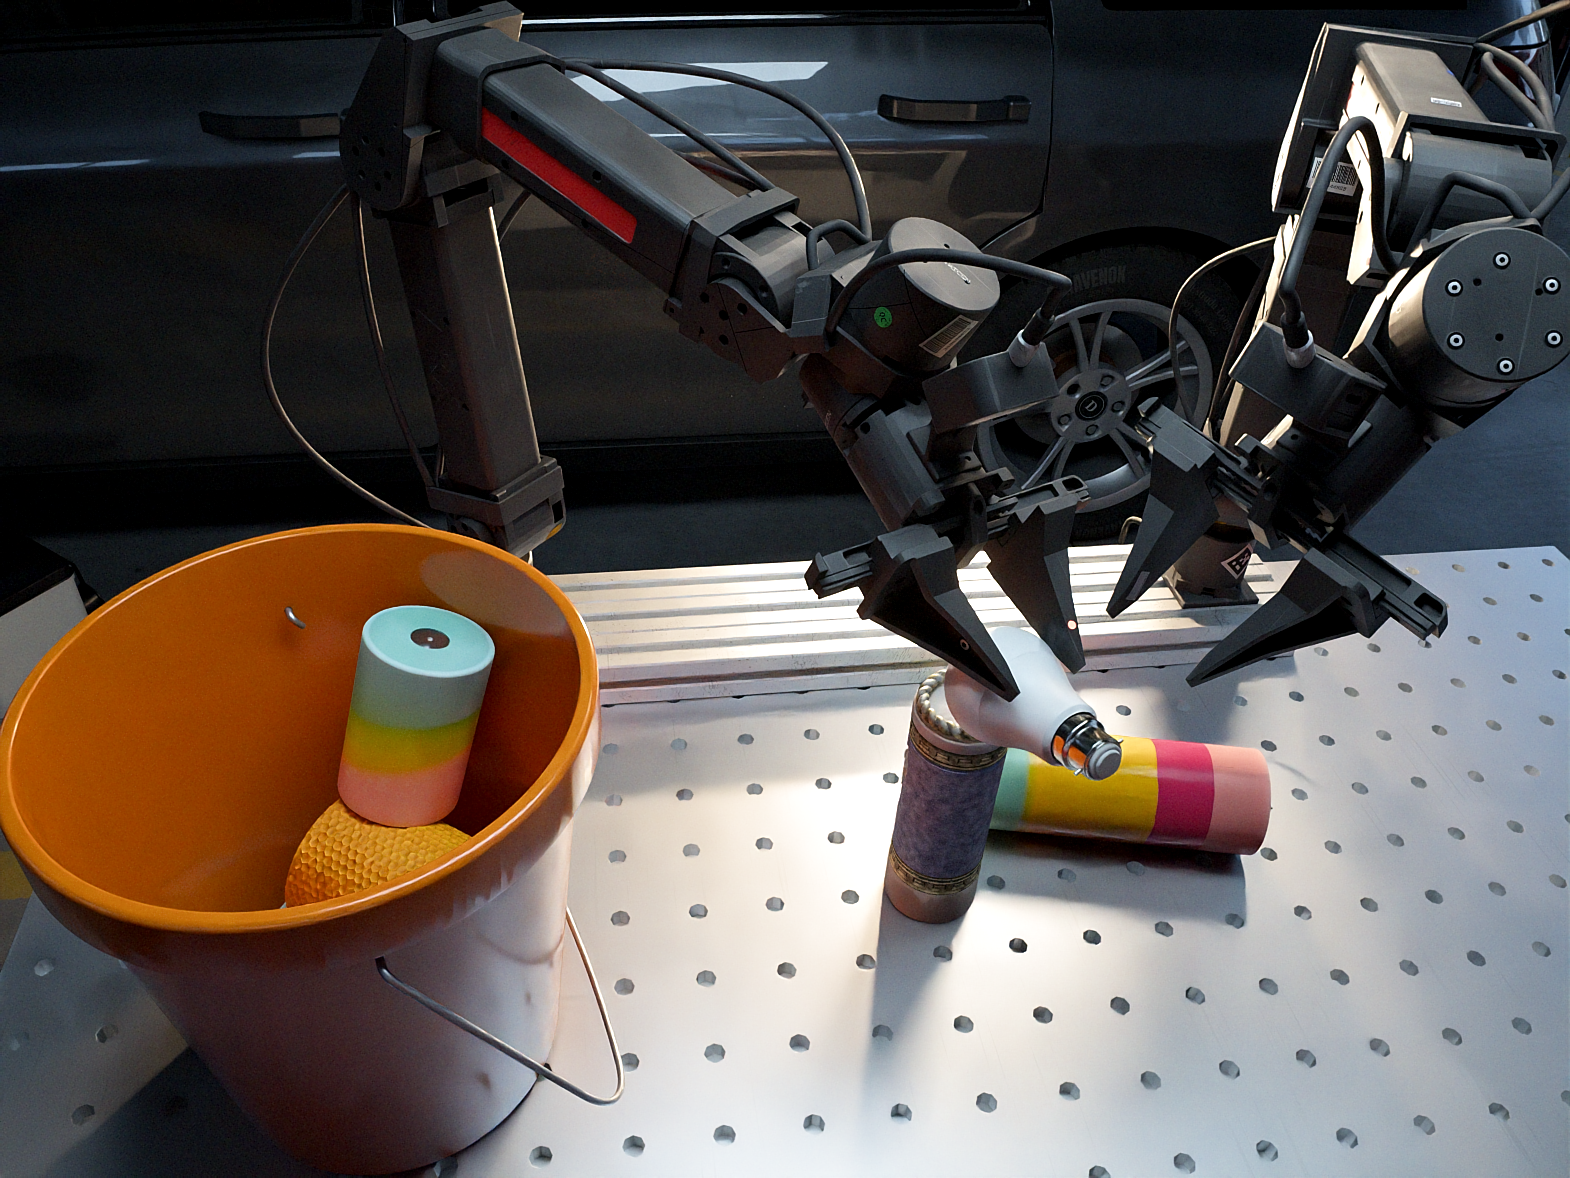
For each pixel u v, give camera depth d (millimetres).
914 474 578
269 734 672
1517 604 1093
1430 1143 675
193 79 1680
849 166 657
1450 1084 705
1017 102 1832
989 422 2237
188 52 1679
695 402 2115
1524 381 456
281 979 474
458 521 832
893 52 1825
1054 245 1988
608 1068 691
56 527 2332
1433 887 825
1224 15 1900
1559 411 3041
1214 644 1000
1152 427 591
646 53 1772
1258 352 475
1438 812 881
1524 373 453
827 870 814
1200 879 822
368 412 2021
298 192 1750
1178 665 1002
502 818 482
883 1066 701
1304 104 736
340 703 686
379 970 472
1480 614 1078
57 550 2274
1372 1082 704
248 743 664
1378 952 779
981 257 493
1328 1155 667
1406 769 916
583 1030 710
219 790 658
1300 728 947
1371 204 500
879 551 552
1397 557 1144
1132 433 2327
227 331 1868
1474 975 768
